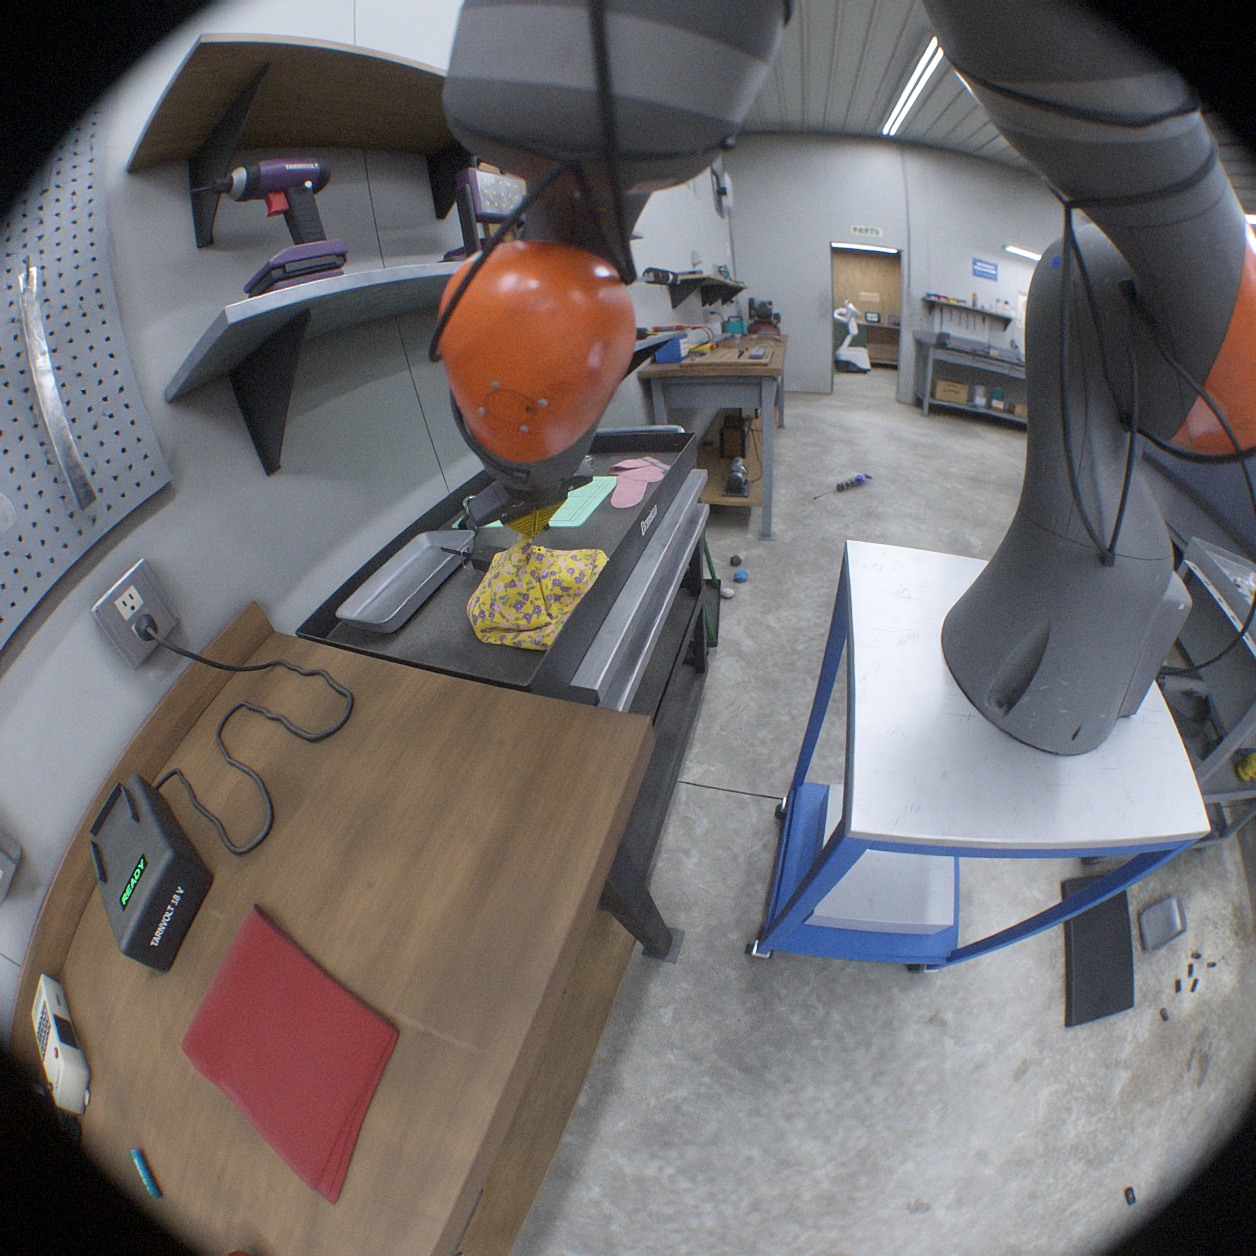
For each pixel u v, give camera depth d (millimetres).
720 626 1770
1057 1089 322
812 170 2882
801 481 2768
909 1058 572
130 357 189
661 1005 796
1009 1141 275
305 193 238
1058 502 231
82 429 154
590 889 243
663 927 760
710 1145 503
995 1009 585
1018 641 293
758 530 2314
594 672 494
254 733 351
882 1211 253
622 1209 370
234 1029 119
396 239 524
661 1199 392
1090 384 170
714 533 2334
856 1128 468
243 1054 108
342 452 594
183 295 222
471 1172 96
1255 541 479
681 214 2060
